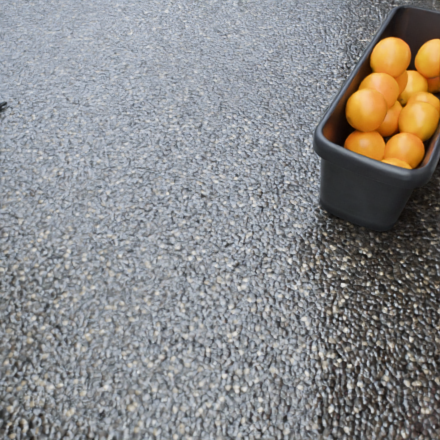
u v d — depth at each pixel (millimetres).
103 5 1486
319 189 1036
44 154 1080
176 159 1081
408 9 1132
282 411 747
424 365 799
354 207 935
